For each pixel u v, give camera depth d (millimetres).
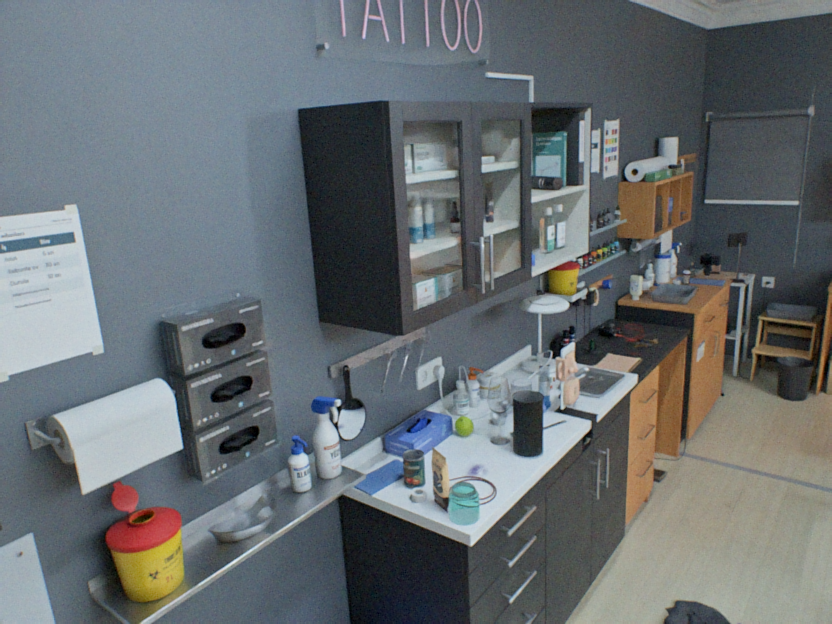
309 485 1754
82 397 1332
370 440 2124
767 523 3105
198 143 1476
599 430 2453
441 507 1809
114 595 1380
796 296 4826
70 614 1369
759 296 4982
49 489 1301
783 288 4866
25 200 1200
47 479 1295
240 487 1702
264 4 1575
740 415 4242
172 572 1370
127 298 1385
